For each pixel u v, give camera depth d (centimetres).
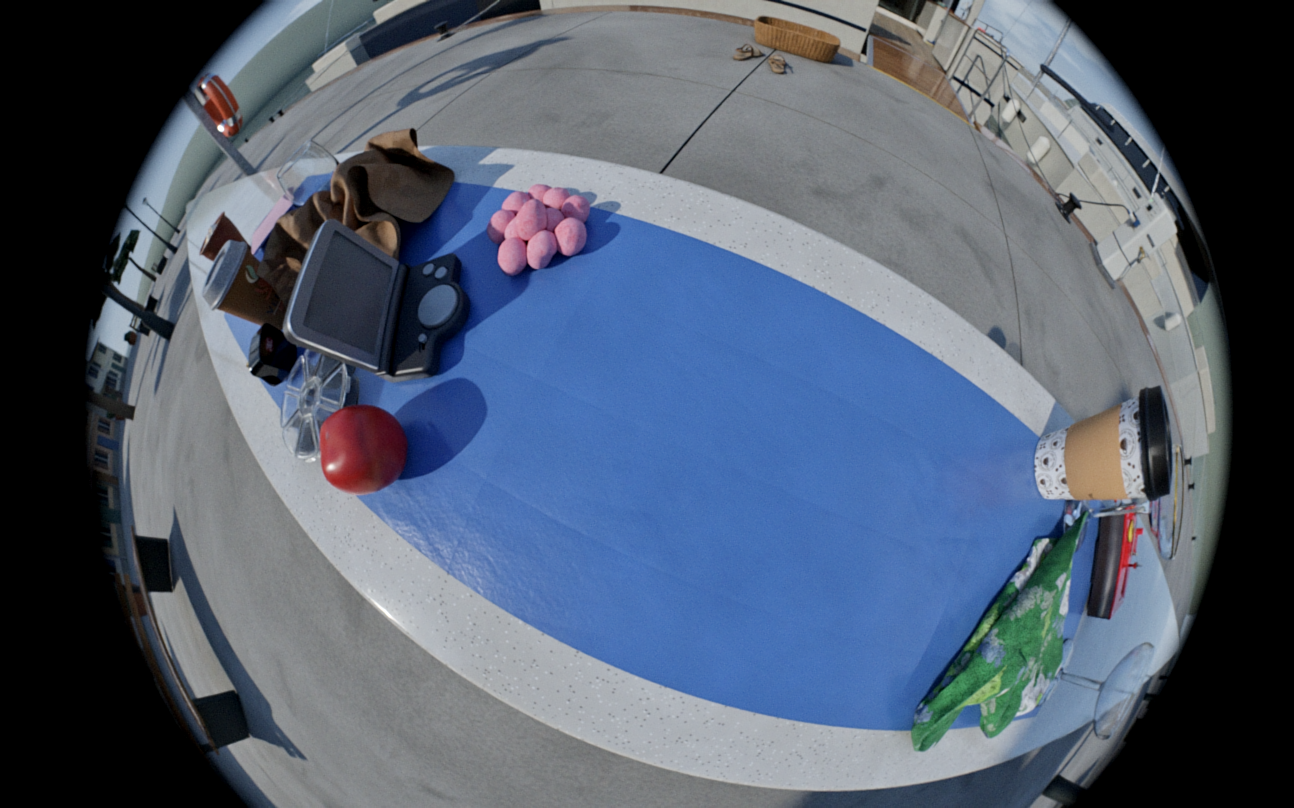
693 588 18.9
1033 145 190.5
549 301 22.9
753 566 19.1
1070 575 16.3
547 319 22.6
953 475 19.9
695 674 17.7
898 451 20.4
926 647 17.2
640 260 23.6
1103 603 12.3
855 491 20.0
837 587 18.7
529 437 20.9
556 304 22.9
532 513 19.9
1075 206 88.0
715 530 19.7
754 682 17.4
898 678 16.8
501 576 19.1
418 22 230.5
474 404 21.4
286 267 18.0
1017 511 19.0
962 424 20.7
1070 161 133.8
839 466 20.3
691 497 20.1
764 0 166.2
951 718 14.4
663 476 20.4
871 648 17.5
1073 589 16.3
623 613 18.6
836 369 21.7
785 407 21.2
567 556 19.4
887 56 137.3
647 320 22.5
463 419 21.2
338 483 15.2
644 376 21.7
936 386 21.4
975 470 20.0
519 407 21.3
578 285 23.2
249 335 24.0
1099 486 11.6
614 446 20.8
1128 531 12.2
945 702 13.6
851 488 20.0
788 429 20.9
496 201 25.4
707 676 17.6
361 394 21.7
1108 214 124.8
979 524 19.0
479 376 21.8
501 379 21.8
